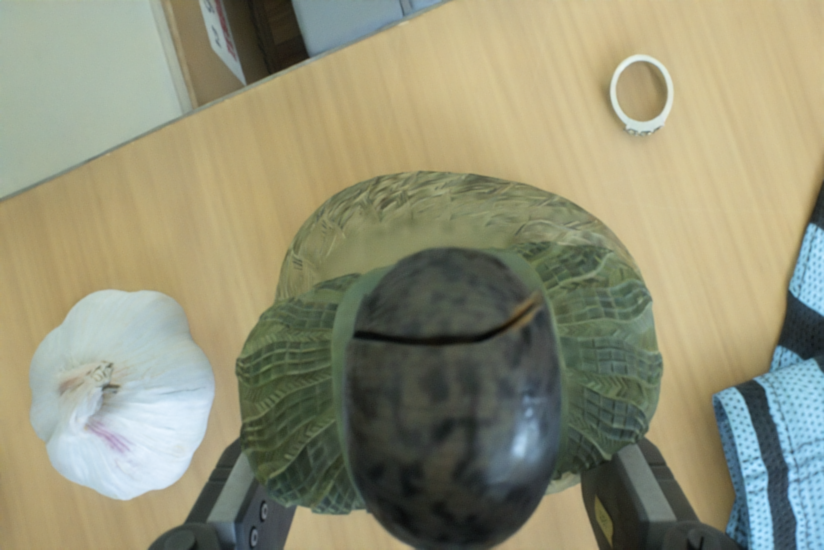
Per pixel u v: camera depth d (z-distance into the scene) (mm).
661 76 180
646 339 91
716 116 181
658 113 182
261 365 89
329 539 175
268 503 111
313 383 86
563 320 85
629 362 87
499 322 51
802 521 159
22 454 178
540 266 89
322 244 135
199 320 180
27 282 182
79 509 177
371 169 182
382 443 50
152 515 177
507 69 183
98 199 183
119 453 141
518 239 132
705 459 175
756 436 160
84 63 413
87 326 143
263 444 89
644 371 89
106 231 182
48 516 177
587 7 184
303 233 143
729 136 181
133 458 143
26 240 182
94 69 412
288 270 140
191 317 180
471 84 183
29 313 181
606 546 114
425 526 51
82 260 182
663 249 179
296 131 183
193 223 182
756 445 159
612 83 178
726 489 174
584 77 183
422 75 184
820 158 180
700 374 177
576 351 85
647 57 178
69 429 133
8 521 177
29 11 416
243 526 96
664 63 183
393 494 51
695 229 179
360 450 52
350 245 133
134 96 411
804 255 176
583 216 147
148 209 182
